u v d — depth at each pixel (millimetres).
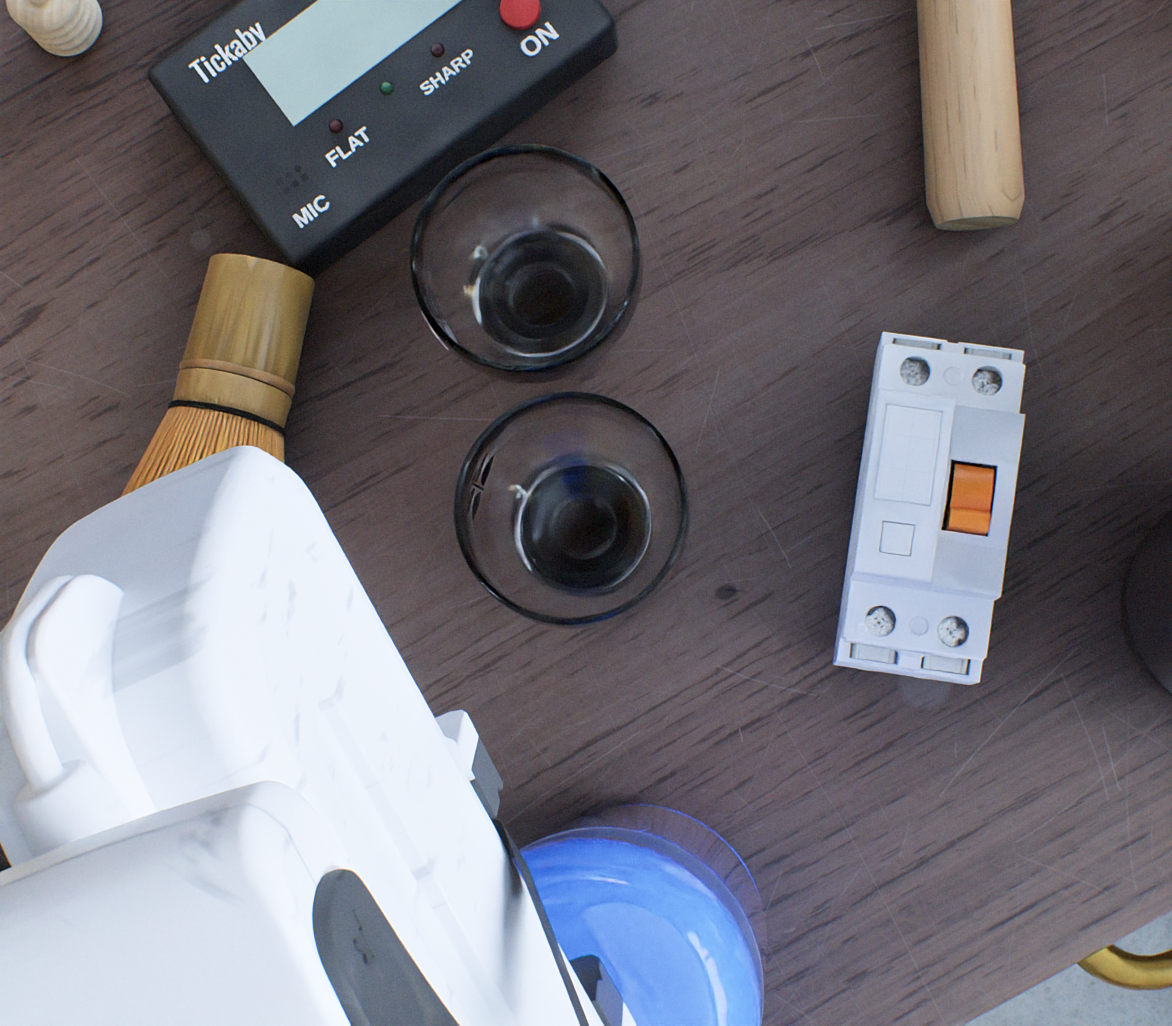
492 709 625
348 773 302
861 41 636
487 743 624
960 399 574
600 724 622
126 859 225
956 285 627
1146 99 628
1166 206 625
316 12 621
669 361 631
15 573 640
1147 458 618
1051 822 610
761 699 620
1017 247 627
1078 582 616
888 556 549
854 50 636
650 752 621
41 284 648
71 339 646
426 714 335
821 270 631
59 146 652
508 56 616
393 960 237
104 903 223
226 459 317
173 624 275
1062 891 608
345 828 284
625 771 621
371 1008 226
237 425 600
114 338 645
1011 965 607
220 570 285
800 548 623
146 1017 221
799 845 615
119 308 645
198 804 231
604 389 632
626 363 632
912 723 616
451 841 322
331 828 279
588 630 625
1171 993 1376
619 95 640
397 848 308
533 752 623
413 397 636
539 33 616
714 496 626
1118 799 609
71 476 642
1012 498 552
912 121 633
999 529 553
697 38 640
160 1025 221
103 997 222
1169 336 621
